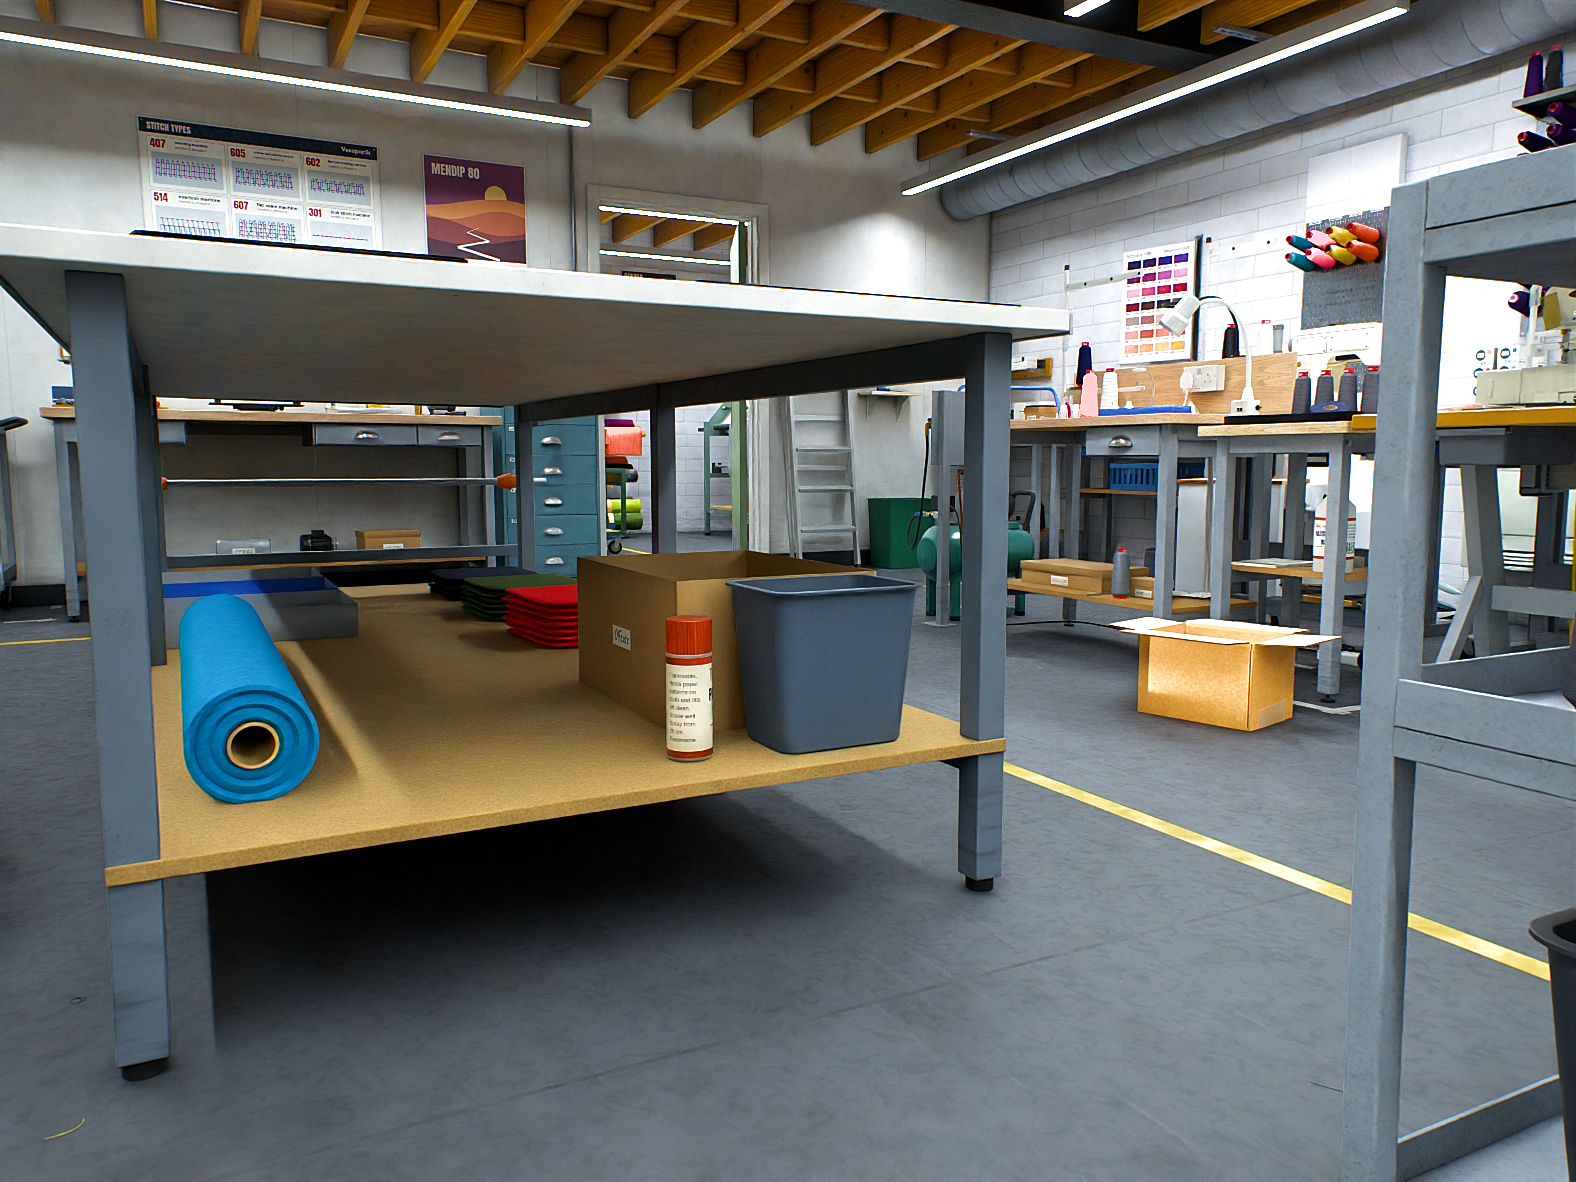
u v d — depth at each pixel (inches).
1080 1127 45.78
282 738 57.24
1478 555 117.13
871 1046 51.90
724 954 61.42
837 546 275.25
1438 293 27.62
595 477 232.91
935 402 177.88
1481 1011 55.66
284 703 57.20
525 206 238.39
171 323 63.46
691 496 411.56
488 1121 46.20
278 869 74.38
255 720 56.74
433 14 200.60
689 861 75.50
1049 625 181.90
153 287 50.06
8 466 200.19
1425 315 27.48
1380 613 28.61
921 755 66.69
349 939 63.56
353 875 73.22
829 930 64.51
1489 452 106.37
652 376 102.56
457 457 234.47
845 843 79.00
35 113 199.16
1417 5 178.60
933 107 247.77
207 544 217.19
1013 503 192.10
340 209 222.18
